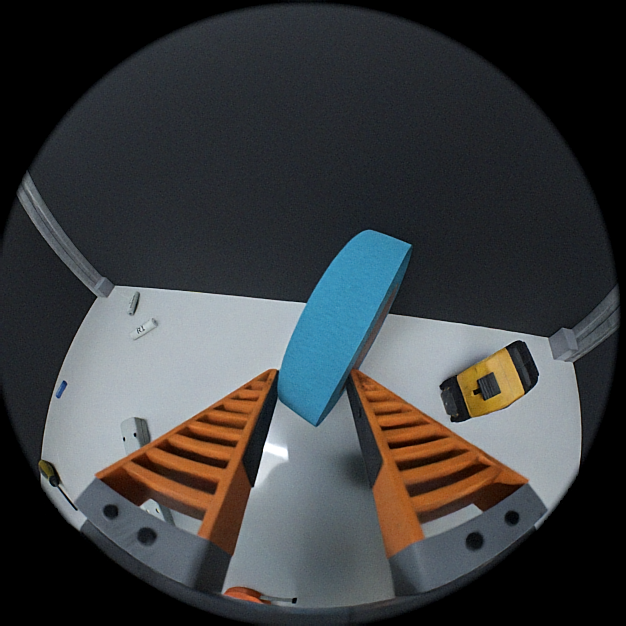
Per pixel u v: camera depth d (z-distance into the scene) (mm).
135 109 51
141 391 179
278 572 69
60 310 213
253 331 210
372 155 82
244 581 59
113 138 65
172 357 202
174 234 165
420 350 175
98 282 290
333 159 90
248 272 197
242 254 175
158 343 216
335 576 64
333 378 66
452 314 175
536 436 87
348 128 72
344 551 81
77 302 260
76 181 91
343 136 77
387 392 74
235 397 74
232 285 224
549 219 55
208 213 139
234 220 142
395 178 90
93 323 266
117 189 114
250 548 85
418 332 186
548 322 123
